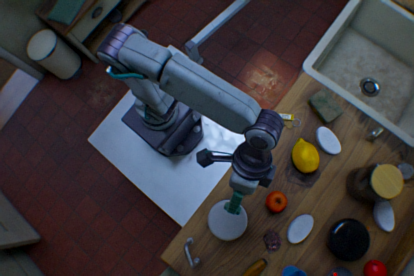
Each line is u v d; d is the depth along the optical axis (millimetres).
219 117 372
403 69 1048
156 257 1637
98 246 1687
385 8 899
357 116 796
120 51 356
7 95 2012
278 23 1880
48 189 1806
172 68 342
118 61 363
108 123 1074
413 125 836
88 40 1917
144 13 2021
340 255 665
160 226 1674
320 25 1845
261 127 352
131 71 381
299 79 839
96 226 1716
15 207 1806
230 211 528
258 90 1790
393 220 698
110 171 1782
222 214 672
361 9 983
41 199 1797
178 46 1923
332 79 1071
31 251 1725
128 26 366
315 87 828
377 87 1043
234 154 445
